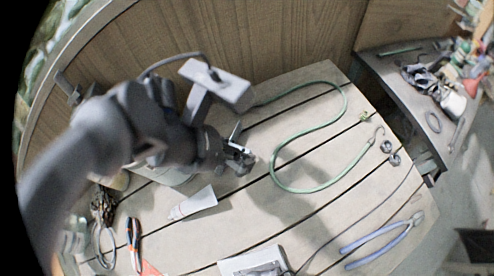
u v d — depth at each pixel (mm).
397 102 496
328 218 334
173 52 276
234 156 300
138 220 295
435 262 920
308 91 462
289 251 304
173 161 167
